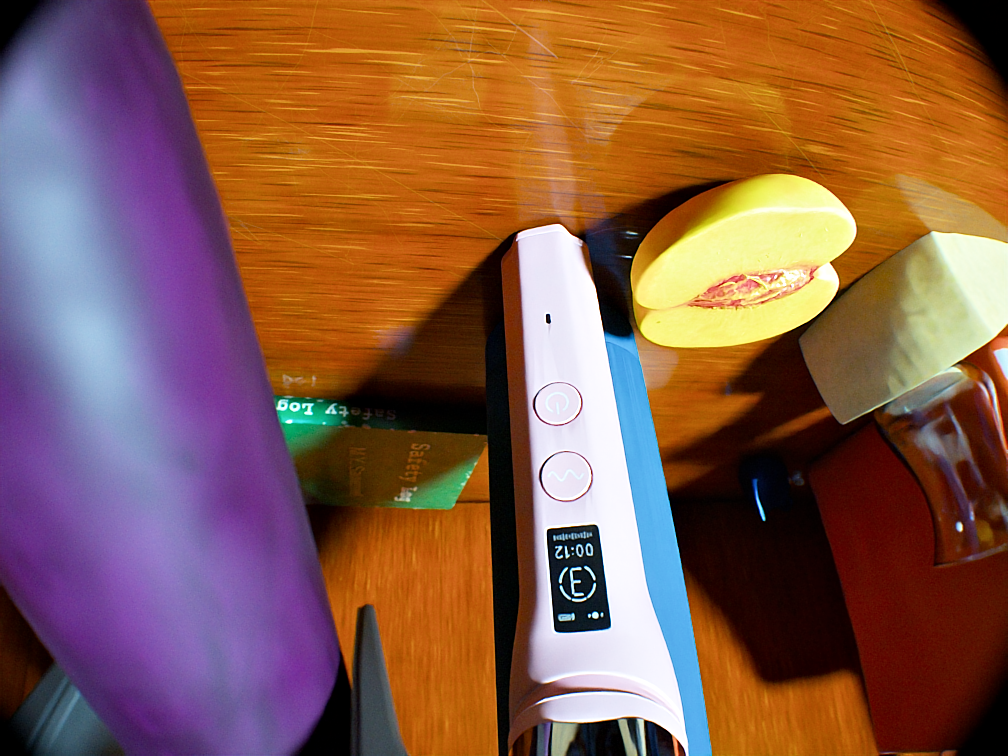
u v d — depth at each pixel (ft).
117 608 0.174
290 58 0.416
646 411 0.660
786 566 1.522
